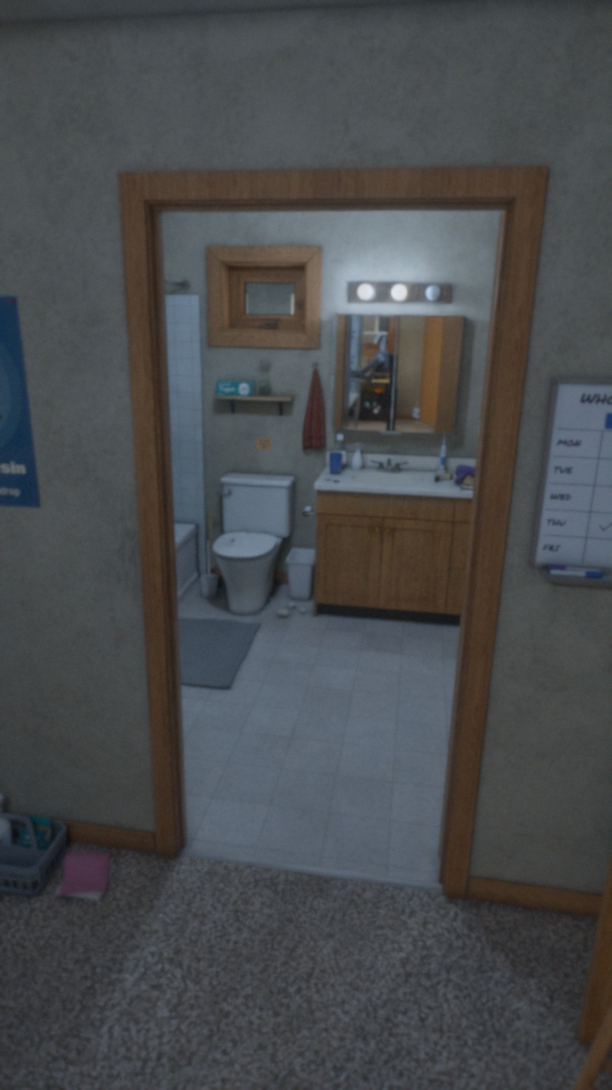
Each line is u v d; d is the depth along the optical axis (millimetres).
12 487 2074
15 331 1926
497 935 2113
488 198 1637
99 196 1781
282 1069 1726
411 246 4072
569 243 1637
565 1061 1757
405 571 4125
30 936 2080
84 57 1689
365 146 1646
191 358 4476
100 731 2296
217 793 2715
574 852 2137
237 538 4356
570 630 1924
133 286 1822
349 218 4081
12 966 1984
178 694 2245
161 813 2340
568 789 2074
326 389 4405
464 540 4007
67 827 2432
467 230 3997
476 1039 1806
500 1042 1800
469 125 1598
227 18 1613
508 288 1675
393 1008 1883
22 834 2318
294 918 2159
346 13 1572
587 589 1881
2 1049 1760
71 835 2440
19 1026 1818
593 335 1689
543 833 2134
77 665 2231
